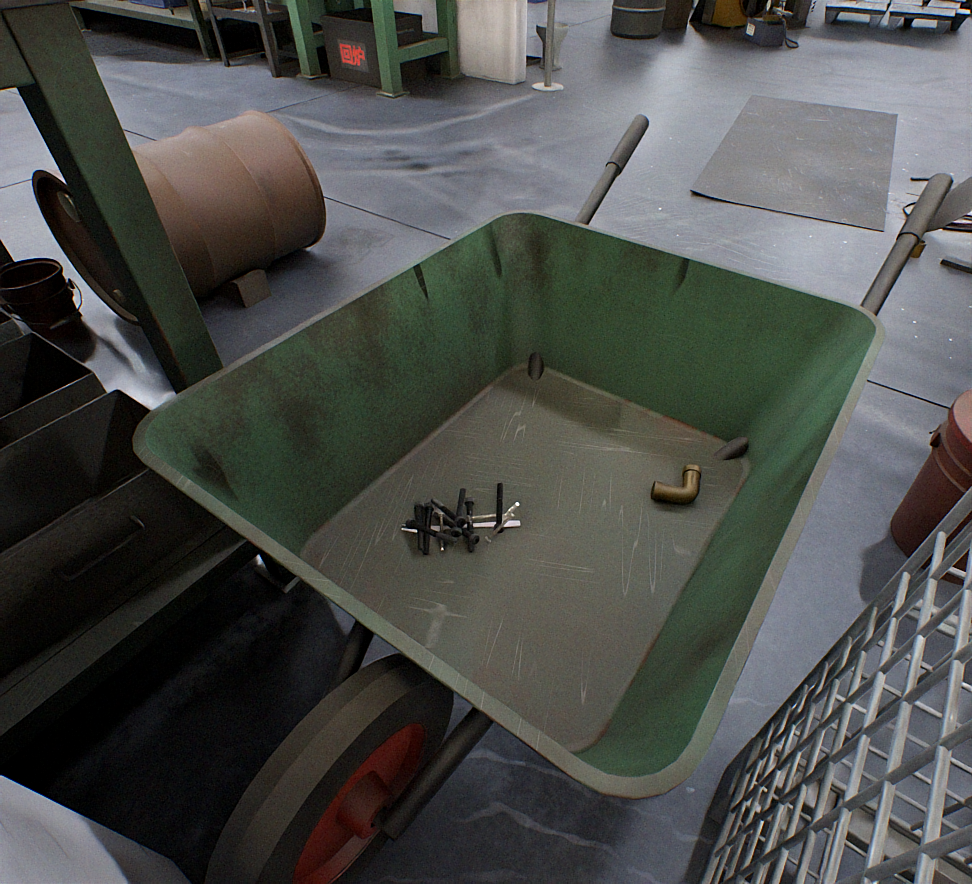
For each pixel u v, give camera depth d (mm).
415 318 783
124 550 778
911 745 818
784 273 1787
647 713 470
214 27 3474
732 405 826
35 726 700
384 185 2263
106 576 772
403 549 715
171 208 1382
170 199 1382
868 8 4658
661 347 851
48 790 771
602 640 632
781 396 781
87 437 869
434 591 674
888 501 1137
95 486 911
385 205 2127
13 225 1986
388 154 2512
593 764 434
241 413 616
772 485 616
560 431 869
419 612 655
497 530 715
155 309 609
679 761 337
